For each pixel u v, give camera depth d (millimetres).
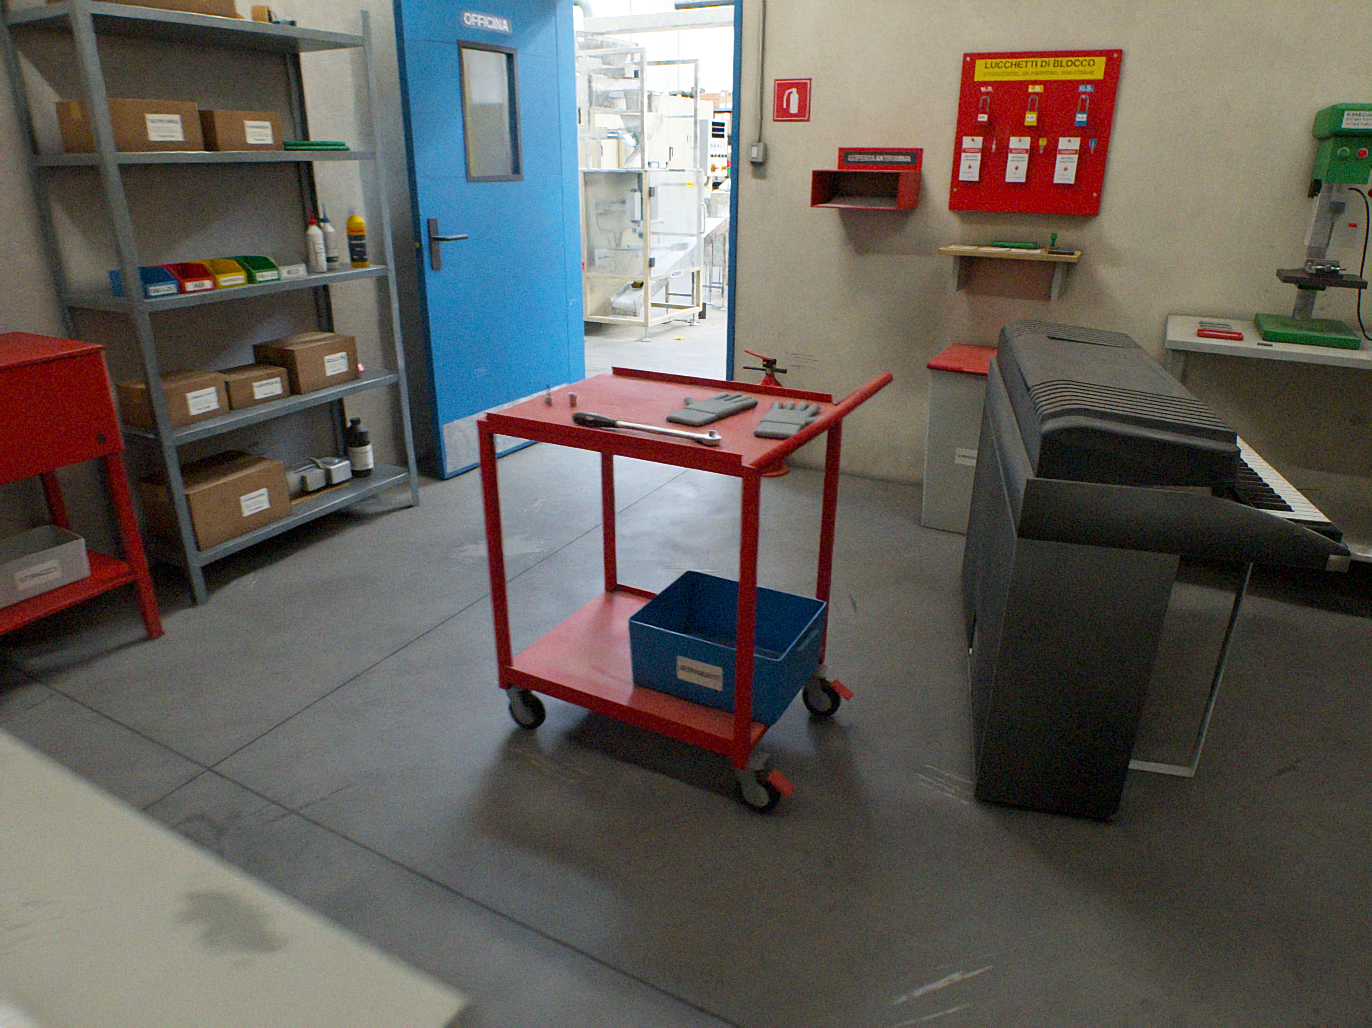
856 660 2476
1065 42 3007
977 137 3213
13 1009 439
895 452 3798
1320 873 1711
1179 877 1710
